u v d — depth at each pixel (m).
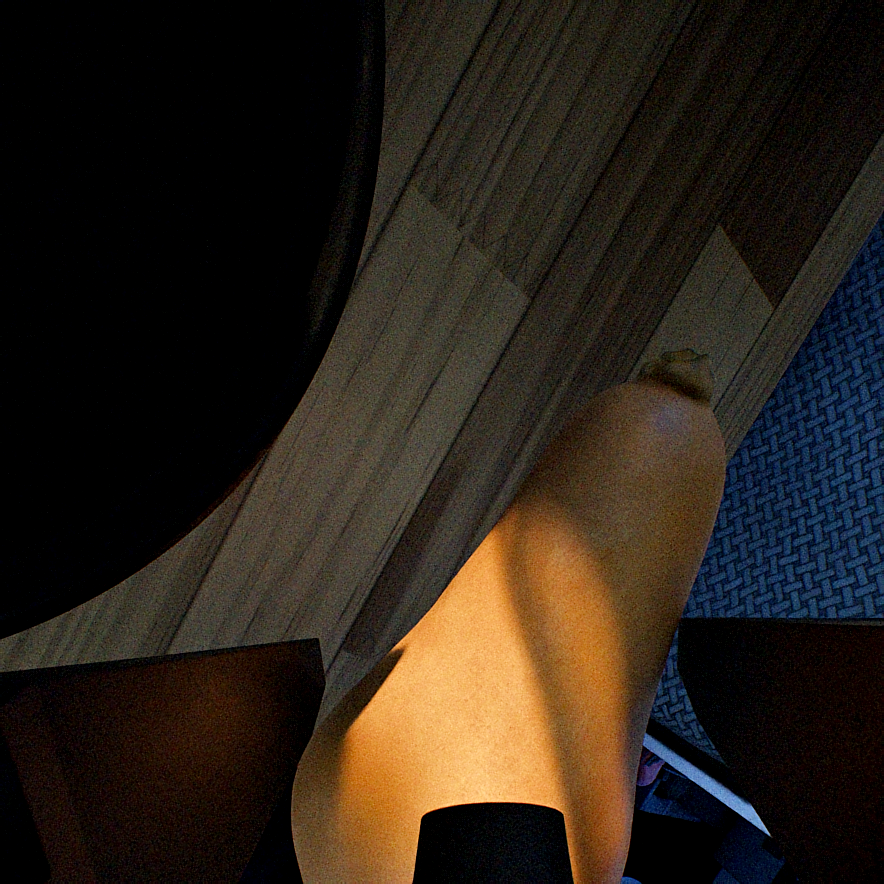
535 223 0.178
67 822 0.073
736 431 0.257
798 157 0.216
